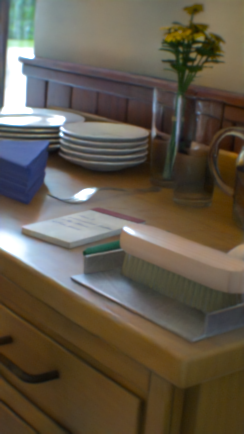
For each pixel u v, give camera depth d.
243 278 0.672
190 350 0.621
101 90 1.466
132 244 0.747
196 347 0.627
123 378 0.710
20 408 0.865
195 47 1.169
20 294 0.831
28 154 1.059
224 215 1.031
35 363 0.827
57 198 1.010
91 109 1.521
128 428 0.702
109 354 0.710
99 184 1.153
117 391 0.709
